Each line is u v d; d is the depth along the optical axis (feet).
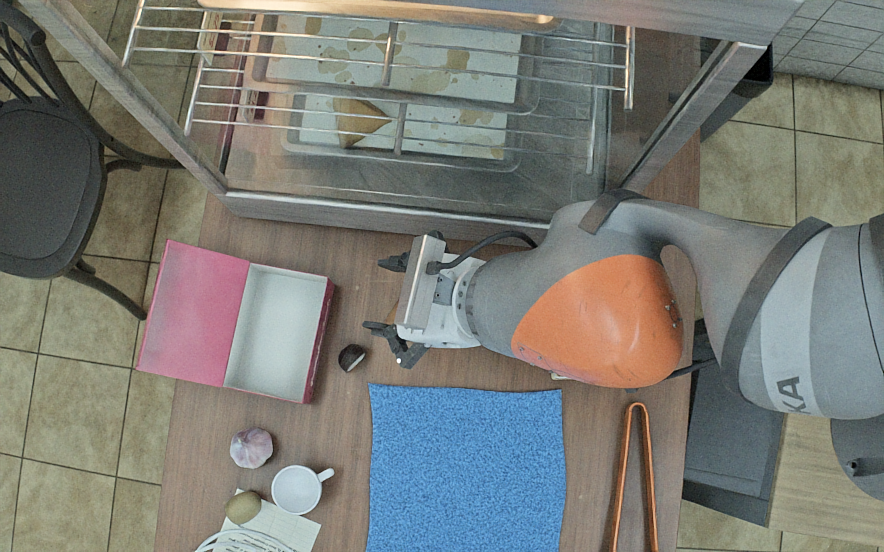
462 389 3.080
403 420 3.064
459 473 3.016
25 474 5.941
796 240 1.445
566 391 3.083
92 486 5.914
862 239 1.354
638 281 1.797
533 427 3.044
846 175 6.291
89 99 6.618
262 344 3.149
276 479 2.873
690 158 3.272
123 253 6.309
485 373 3.107
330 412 3.090
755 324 1.442
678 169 3.263
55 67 4.005
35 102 4.989
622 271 1.809
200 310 2.909
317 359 3.083
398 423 3.060
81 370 6.113
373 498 3.000
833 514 3.044
